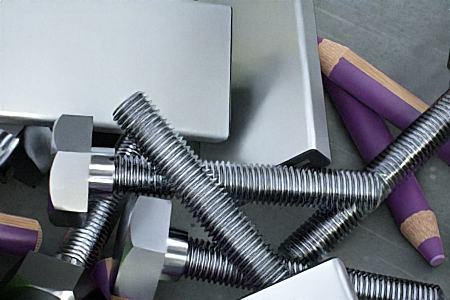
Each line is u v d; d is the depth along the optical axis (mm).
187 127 550
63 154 498
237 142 562
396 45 640
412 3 660
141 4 549
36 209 566
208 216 494
